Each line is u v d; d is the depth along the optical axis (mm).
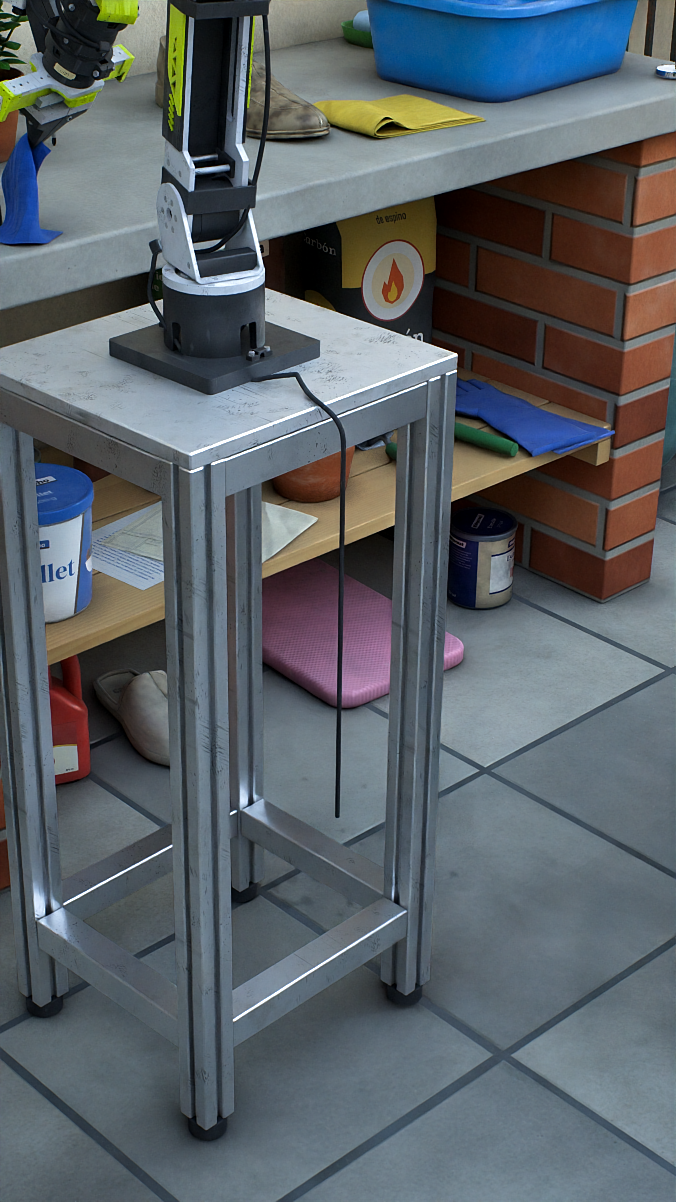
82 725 2535
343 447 1707
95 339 1858
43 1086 2064
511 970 2242
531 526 3094
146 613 2368
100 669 2837
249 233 1772
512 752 2656
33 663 1956
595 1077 2085
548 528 3068
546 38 2556
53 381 1762
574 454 2934
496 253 2963
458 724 2716
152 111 2498
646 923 2323
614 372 2864
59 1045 2119
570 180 2810
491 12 2468
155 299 2743
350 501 2648
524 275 2935
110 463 1711
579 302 2871
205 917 1853
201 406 1715
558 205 2842
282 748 2655
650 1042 2136
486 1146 1992
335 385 1763
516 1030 2150
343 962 2054
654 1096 2061
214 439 1651
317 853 2200
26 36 2538
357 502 2645
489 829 2491
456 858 2434
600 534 2989
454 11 2490
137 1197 1925
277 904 2348
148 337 1822
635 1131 2014
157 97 2518
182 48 1661
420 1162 1971
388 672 2784
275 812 2271
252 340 1796
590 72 2671
